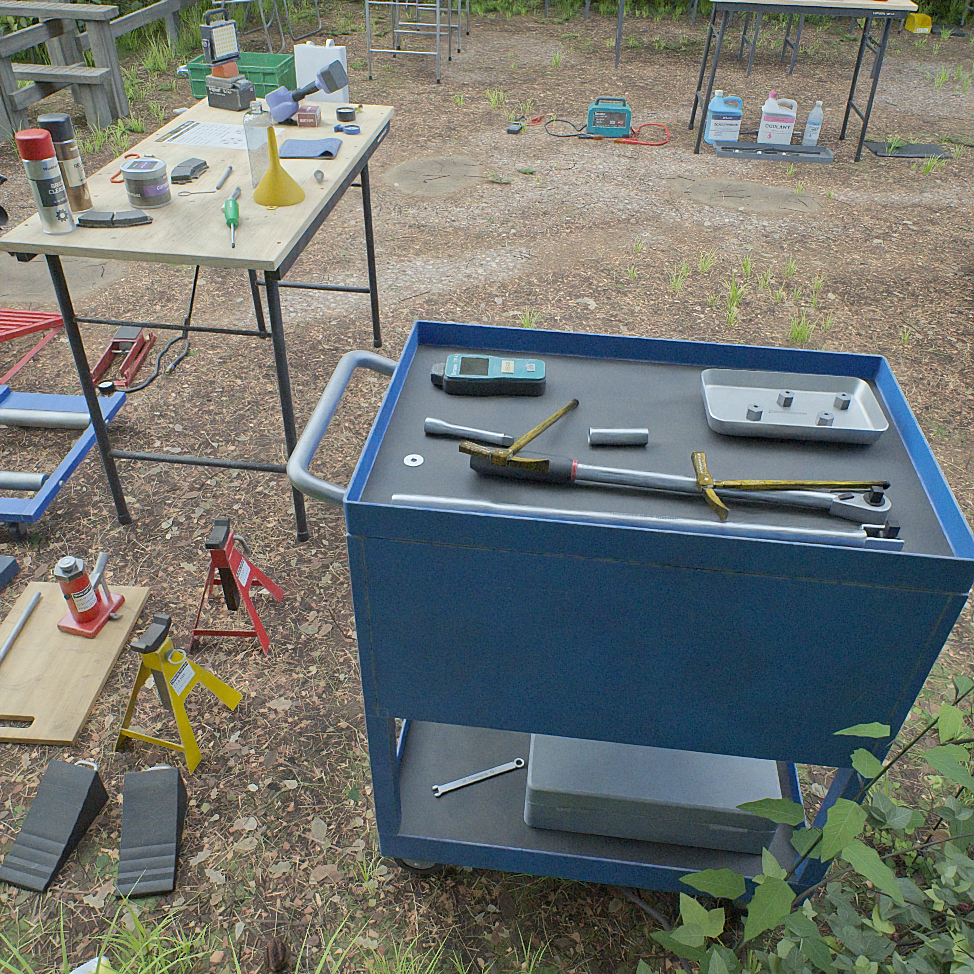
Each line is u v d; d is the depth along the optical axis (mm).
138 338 3022
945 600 978
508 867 1449
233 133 2426
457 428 1158
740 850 1454
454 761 1587
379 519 1002
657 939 1274
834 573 973
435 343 1370
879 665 1054
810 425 1149
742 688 1109
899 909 1089
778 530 999
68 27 5257
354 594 1084
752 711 1134
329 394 1206
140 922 1509
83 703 1853
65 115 1834
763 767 1455
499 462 1051
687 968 1226
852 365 1310
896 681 1068
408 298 3467
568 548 996
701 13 8666
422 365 1319
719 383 1270
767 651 1062
